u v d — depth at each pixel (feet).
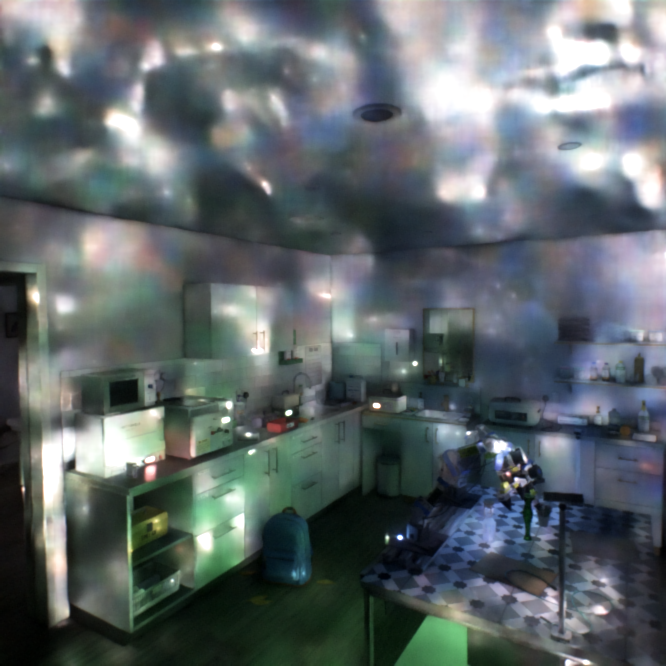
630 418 13.465
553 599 6.192
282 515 11.116
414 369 16.662
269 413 13.819
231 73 4.313
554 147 6.342
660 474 11.813
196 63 4.136
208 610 9.991
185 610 9.997
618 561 7.114
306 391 16.913
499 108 5.107
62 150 6.297
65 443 9.695
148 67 4.196
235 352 12.499
